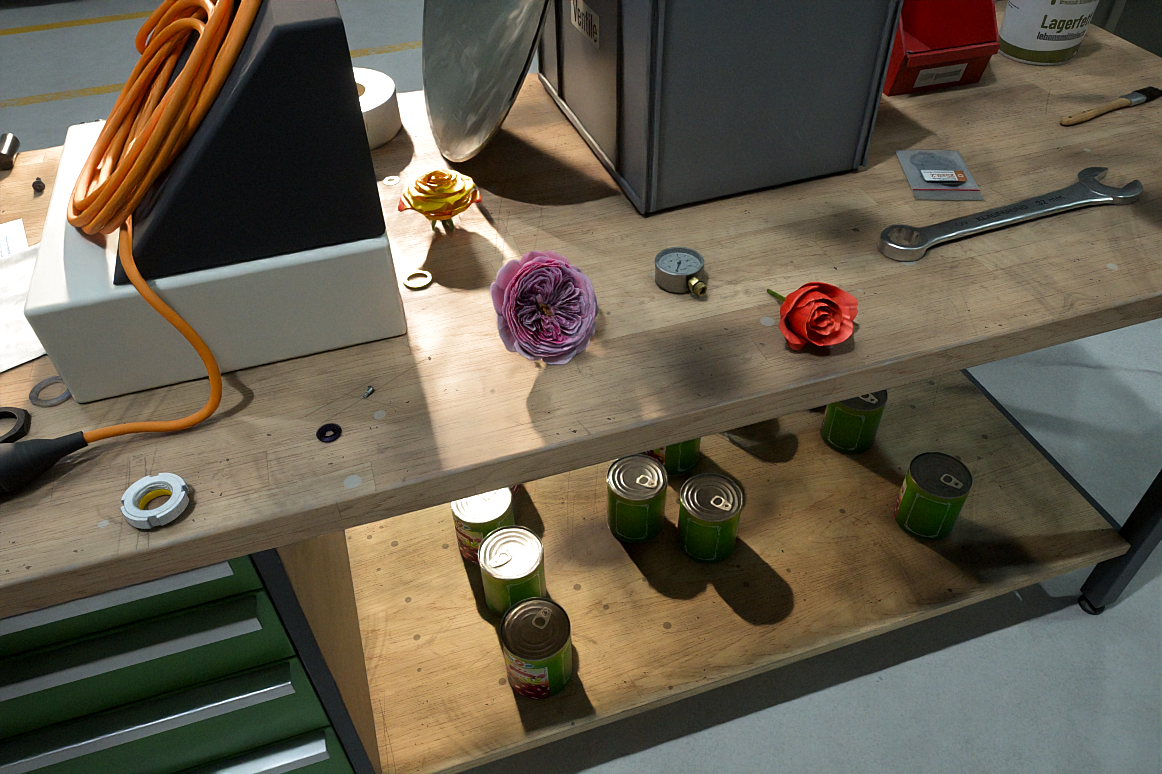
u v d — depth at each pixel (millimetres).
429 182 944
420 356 823
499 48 1075
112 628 790
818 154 1019
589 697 1275
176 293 738
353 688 1105
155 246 715
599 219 993
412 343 837
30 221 1016
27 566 654
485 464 723
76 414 775
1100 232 952
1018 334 839
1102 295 870
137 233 727
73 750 846
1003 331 832
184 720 871
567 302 821
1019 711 1460
